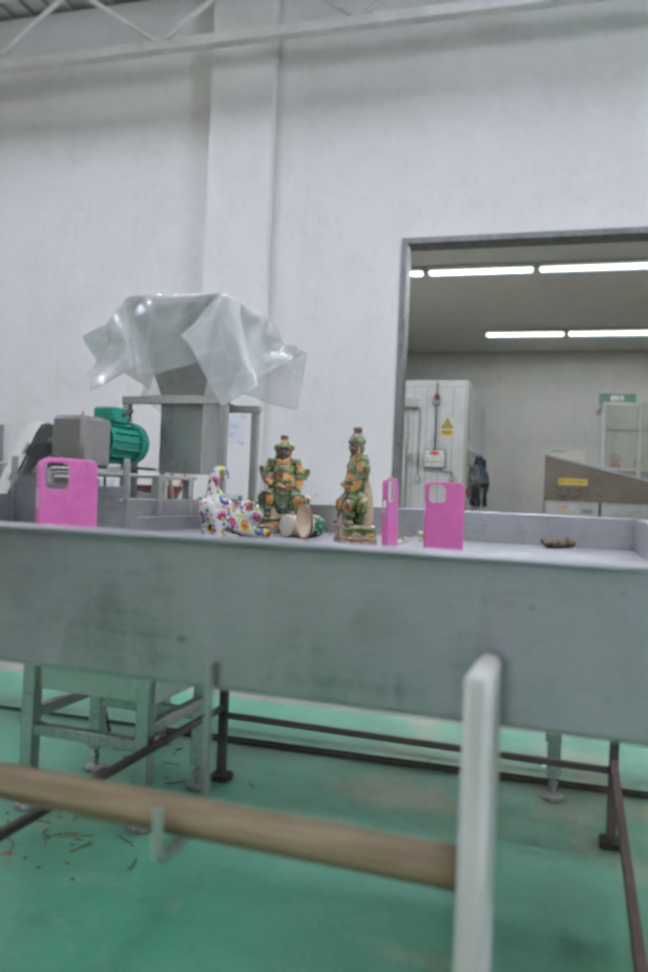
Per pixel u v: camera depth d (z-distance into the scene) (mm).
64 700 2279
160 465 2564
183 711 2215
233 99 7720
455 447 11171
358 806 2253
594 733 503
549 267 8715
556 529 2150
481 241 7211
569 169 6989
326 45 7630
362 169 7504
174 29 7377
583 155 6960
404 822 2156
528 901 1759
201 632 595
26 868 1813
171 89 8072
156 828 517
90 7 8415
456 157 7264
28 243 8496
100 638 623
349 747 2772
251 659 581
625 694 498
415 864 483
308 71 7674
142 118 8155
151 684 2031
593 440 13699
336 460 7510
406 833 2086
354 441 1857
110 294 8210
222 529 1815
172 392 2552
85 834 2001
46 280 8424
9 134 8593
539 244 7227
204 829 528
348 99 7558
